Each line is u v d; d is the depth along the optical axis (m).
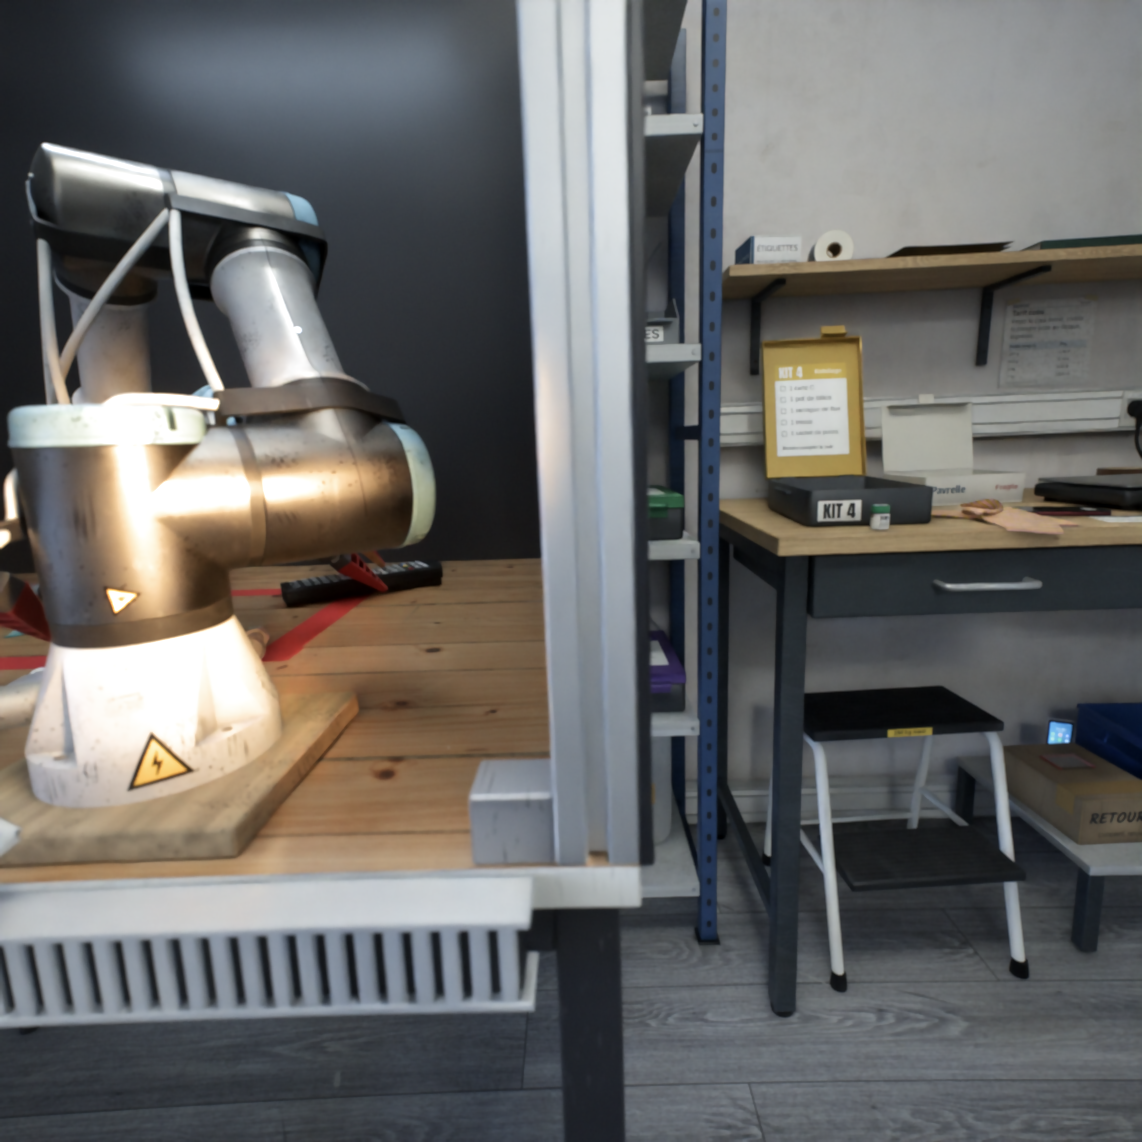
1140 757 1.657
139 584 0.350
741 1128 1.032
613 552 0.279
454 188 0.995
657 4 1.199
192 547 0.368
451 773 0.399
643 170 0.250
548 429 0.270
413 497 0.440
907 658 1.766
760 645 1.758
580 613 0.294
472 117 0.976
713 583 1.242
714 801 1.330
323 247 0.536
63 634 0.352
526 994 0.292
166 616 0.361
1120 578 1.044
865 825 1.785
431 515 0.457
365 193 0.999
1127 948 1.362
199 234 0.479
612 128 0.248
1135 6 1.478
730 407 1.589
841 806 1.800
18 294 1.039
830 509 1.100
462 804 0.365
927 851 1.312
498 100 0.971
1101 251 1.348
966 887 1.541
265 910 0.293
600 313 0.260
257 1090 1.121
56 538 0.339
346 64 0.967
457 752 0.425
